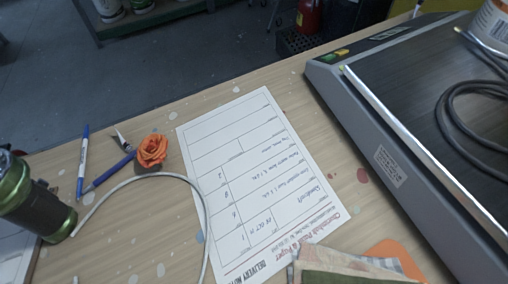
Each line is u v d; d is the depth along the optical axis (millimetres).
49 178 384
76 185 373
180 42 2281
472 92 304
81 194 357
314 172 357
